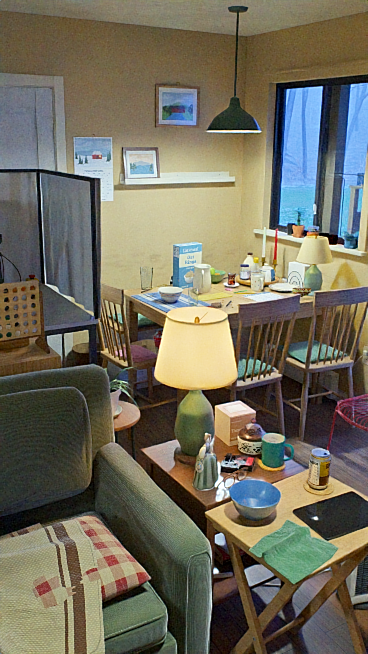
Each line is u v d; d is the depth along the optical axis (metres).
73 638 1.688
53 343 4.503
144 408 3.765
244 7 3.588
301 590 2.516
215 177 4.718
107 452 2.330
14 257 4.101
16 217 4.048
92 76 4.165
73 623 1.706
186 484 2.176
